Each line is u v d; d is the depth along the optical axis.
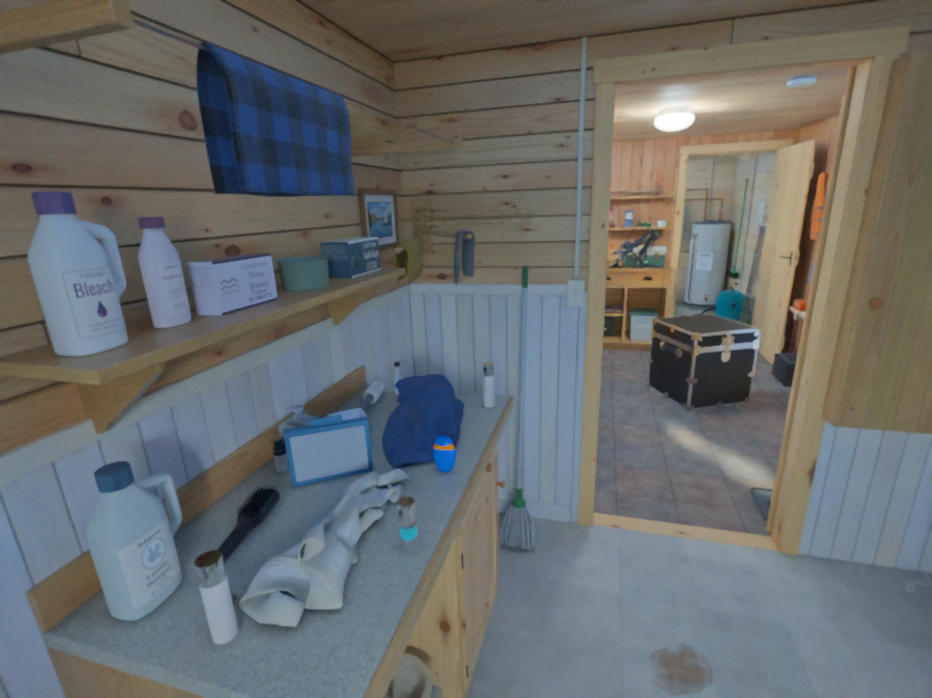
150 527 0.827
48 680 0.828
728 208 6.936
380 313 2.031
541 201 2.023
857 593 1.926
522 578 2.076
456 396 1.752
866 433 1.928
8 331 0.751
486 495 1.648
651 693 1.568
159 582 0.849
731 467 2.865
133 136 0.931
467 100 1.988
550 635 1.796
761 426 3.360
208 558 0.746
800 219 4.056
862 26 1.571
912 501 1.953
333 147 0.812
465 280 2.221
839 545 2.089
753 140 4.684
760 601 1.908
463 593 1.392
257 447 1.296
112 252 0.772
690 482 2.730
